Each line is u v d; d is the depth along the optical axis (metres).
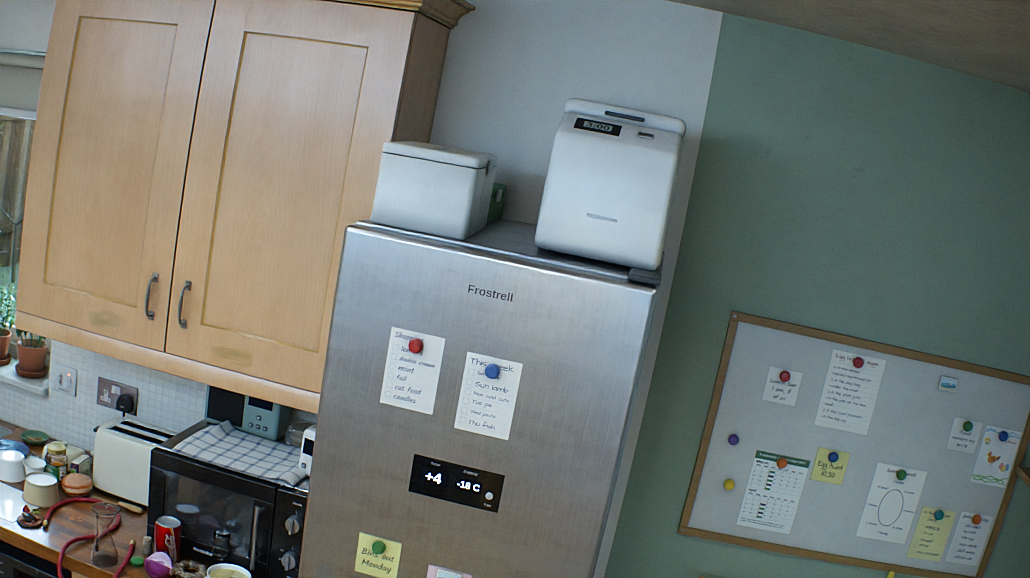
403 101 2.143
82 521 2.333
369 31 2.098
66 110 2.274
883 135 2.244
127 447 2.474
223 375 2.289
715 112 2.314
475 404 1.829
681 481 2.466
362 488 1.899
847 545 2.401
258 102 2.176
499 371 1.805
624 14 2.317
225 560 2.265
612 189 1.847
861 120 2.249
